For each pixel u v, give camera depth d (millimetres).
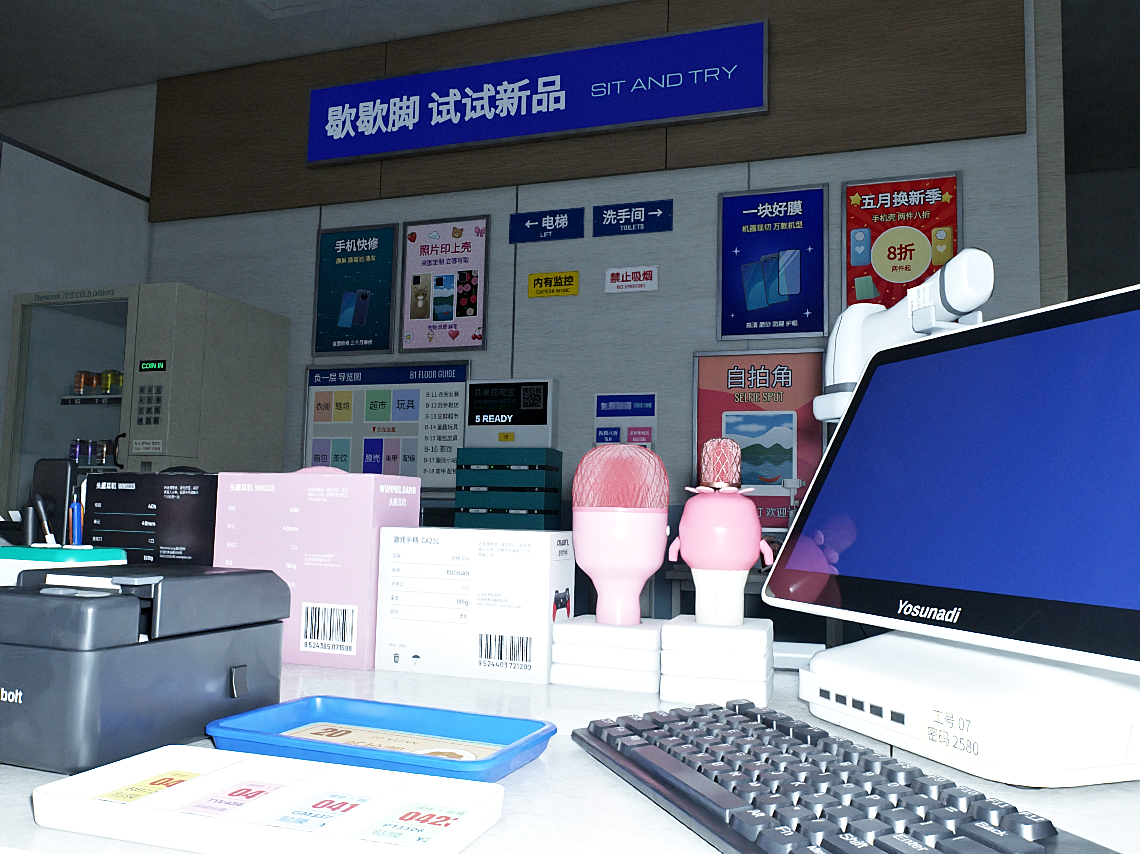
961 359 642
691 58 3904
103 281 4596
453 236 4286
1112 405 500
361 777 445
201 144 4798
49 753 467
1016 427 556
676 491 3838
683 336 3889
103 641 477
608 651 742
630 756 499
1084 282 6658
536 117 4118
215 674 547
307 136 4521
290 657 832
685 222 3931
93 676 469
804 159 3789
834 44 3761
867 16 3728
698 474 3808
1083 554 463
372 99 4414
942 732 522
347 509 825
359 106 4435
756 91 3798
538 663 761
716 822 396
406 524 870
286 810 415
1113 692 506
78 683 466
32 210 4219
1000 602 493
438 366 4251
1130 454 471
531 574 770
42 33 4480
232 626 563
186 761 476
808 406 3687
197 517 893
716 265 3870
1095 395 514
